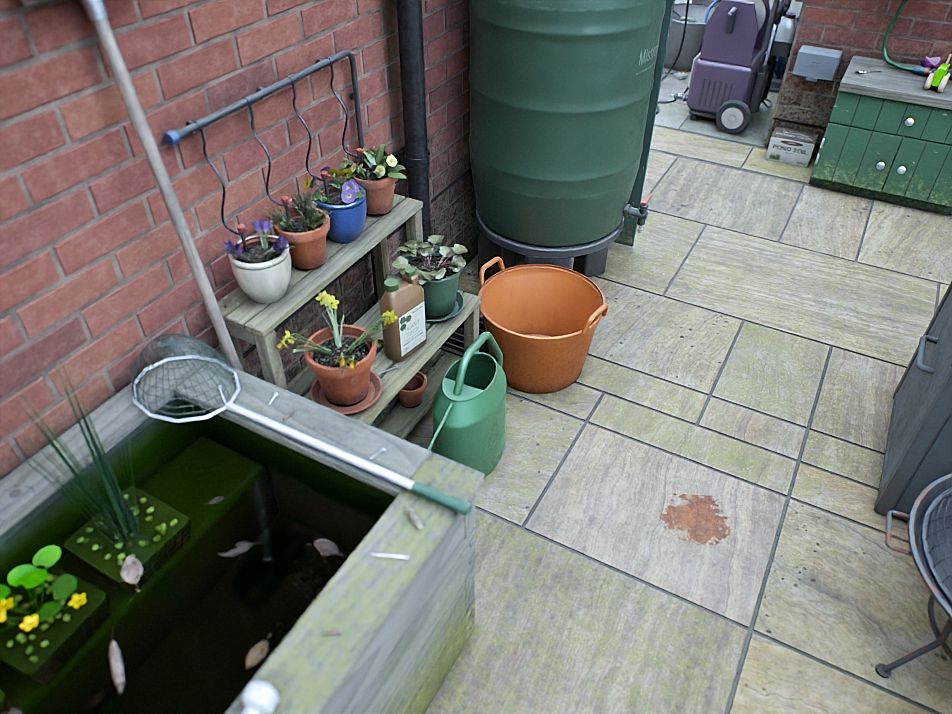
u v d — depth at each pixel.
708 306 2.704
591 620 1.753
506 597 1.798
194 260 1.493
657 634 1.726
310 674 1.087
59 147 1.279
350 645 1.121
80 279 1.396
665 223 3.155
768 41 3.577
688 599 1.795
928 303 2.721
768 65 3.845
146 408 1.510
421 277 1.928
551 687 1.630
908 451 1.838
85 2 1.199
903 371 2.433
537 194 2.256
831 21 3.282
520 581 1.832
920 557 1.524
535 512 1.993
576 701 1.607
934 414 1.743
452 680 1.642
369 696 1.246
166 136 1.440
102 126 1.335
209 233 1.650
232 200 1.680
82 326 1.436
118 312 1.497
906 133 3.065
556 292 2.465
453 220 2.703
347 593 1.189
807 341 2.552
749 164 3.584
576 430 2.226
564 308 2.478
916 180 3.148
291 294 1.697
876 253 2.979
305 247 1.709
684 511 1.994
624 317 2.653
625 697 1.614
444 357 2.322
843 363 2.463
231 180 1.661
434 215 2.556
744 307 2.700
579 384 2.389
